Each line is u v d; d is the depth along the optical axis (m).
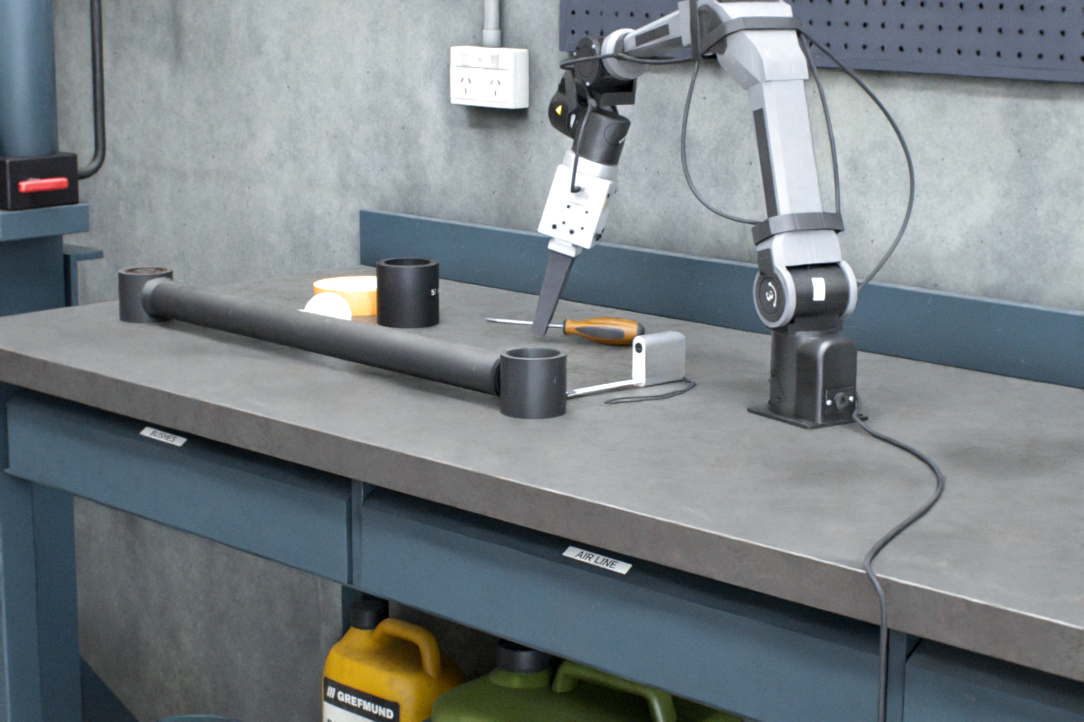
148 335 2.474
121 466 2.341
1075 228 2.224
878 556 1.617
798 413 2.053
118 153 3.429
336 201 3.062
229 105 3.207
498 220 2.832
